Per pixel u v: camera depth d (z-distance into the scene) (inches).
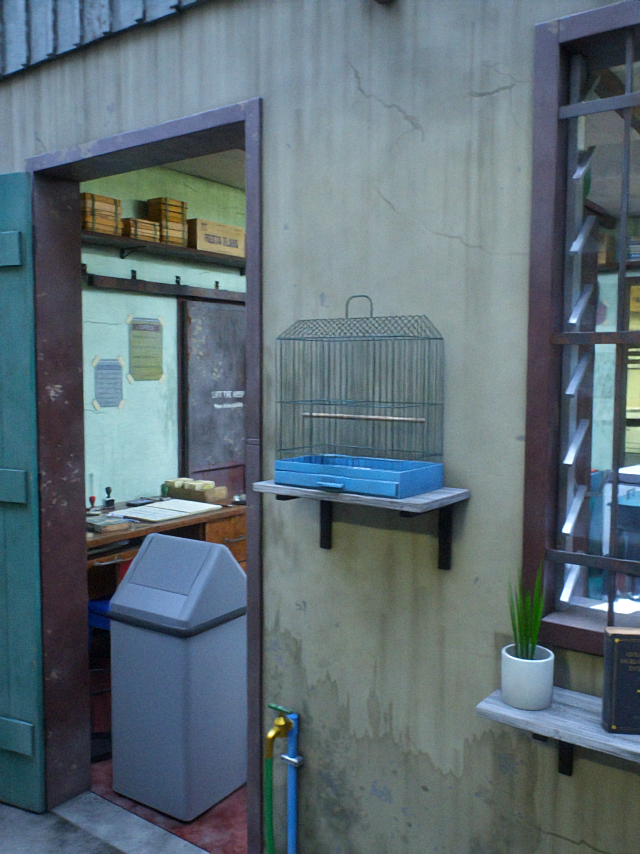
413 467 62.92
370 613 67.42
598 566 55.45
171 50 77.64
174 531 140.45
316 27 67.19
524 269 57.50
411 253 63.00
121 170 90.82
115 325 151.05
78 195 96.91
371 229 65.10
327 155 67.29
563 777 58.01
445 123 60.56
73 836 92.52
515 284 57.98
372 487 57.42
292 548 72.16
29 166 92.02
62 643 98.23
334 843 71.26
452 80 60.01
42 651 96.26
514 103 57.22
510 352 58.52
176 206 154.61
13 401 93.62
